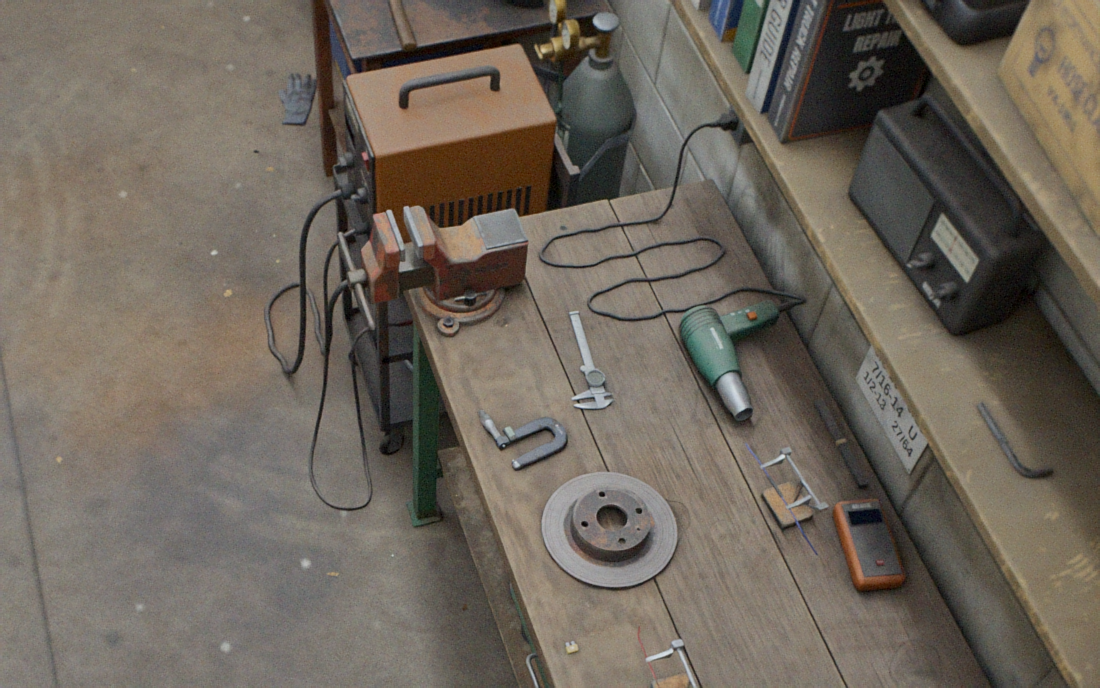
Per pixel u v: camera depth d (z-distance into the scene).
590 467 2.291
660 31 2.761
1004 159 1.389
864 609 2.161
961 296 1.710
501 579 2.955
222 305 3.621
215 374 3.505
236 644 3.114
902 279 1.810
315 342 3.562
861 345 2.276
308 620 3.148
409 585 3.199
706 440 2.322
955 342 1.757
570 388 2.374
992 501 1.634
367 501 3.304
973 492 1.640
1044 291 1.779
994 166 1.815
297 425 3.427
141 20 4.190
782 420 2.346
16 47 4.121
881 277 1.811
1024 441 1.679
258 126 3.964
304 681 3.070
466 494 3.065
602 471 2.287
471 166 2.667
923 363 1.739
